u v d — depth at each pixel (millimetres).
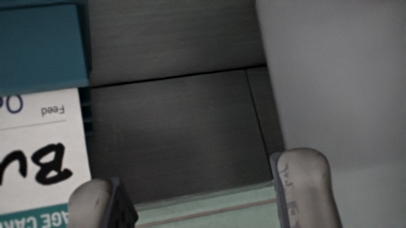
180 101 390
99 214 123
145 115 381
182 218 385
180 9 302
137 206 359
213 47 361
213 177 375
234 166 380
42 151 245
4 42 243
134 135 375
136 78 383
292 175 118
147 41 331
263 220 396
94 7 280
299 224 109
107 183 130
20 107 250
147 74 381
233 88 401
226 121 391
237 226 391
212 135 385
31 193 238
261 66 412
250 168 382
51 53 245
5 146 243
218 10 313
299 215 110
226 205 394
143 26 312
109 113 377
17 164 241
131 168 366
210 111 391
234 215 393
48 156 245
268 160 388
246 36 356
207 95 395
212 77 401
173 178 369
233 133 389
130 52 341
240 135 389
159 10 298
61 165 245
